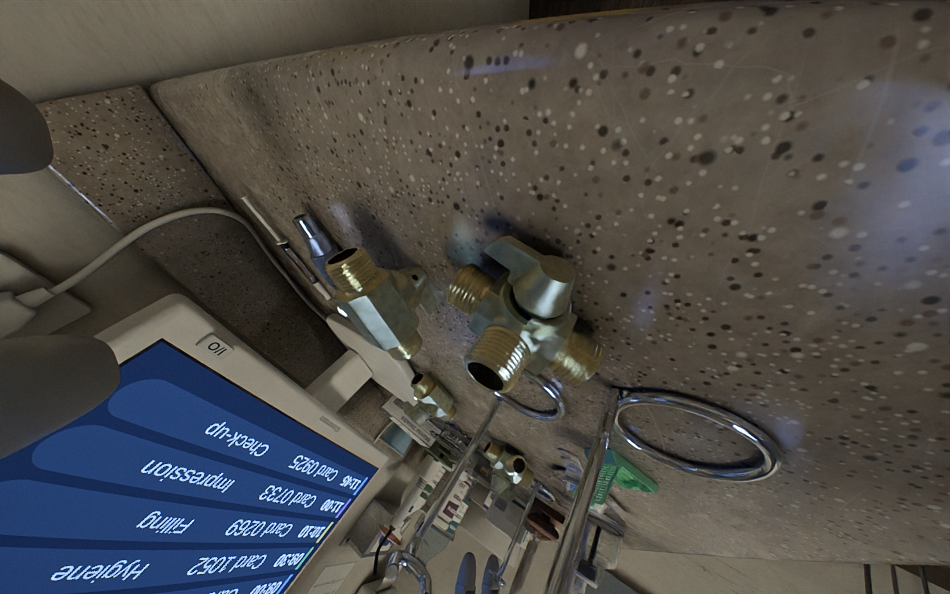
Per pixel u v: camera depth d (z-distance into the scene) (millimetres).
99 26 179
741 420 93
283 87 112
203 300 281
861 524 95
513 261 87
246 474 248
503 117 72
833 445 81
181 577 225
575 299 102
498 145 78
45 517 141
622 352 107
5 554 131
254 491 262
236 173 209
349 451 375
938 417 60
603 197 72
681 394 104
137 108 198
